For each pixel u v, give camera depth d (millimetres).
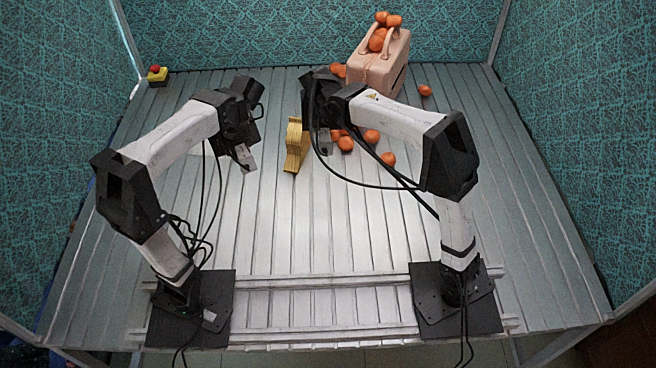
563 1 1063
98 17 1237
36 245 926
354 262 1014
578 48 1025
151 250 665
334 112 781
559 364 1525
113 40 1347
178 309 837
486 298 905
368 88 764
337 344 877
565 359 1537
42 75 964
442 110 1411
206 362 1558
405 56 1364
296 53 1567
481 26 1496
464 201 694
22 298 854
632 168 850
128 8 1362
